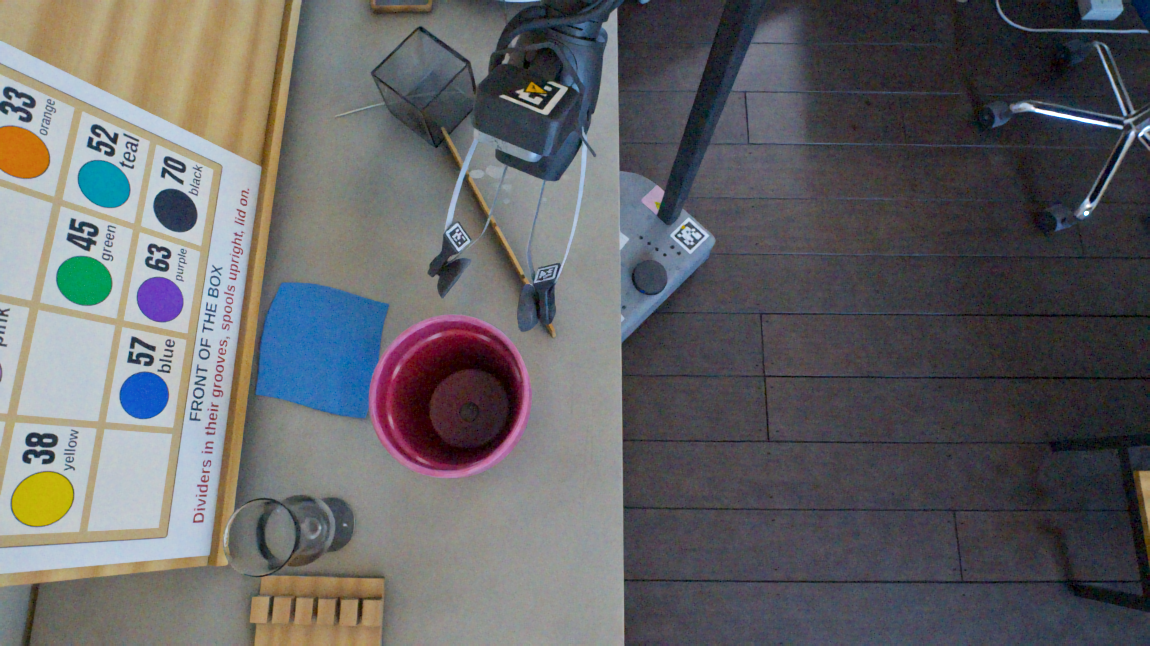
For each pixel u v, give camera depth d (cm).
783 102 159.1
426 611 61.3
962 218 150.8
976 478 136.4
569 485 63.9
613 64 75.5
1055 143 155.3
